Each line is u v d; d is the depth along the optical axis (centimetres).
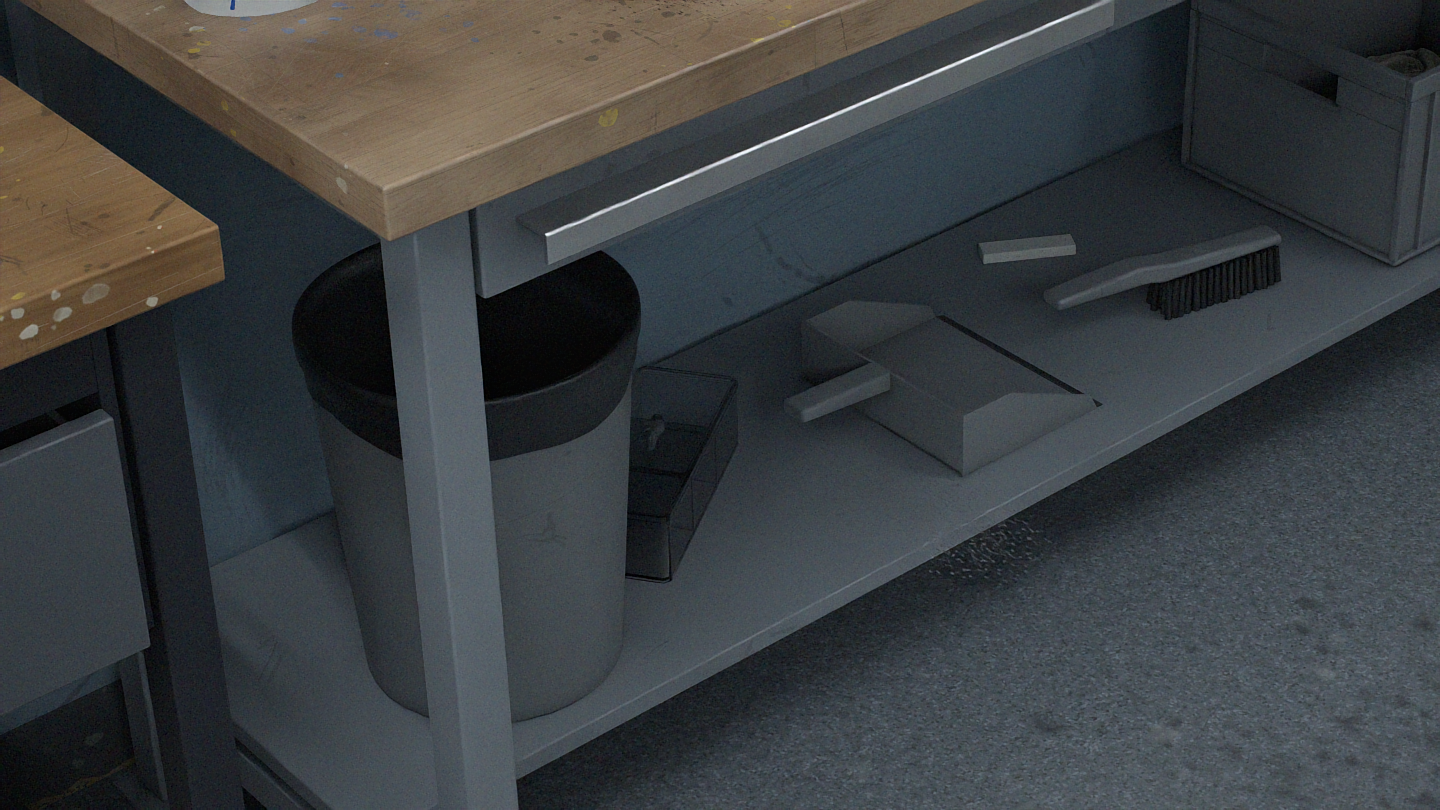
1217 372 294.9
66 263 178.6
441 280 198.4
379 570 244.9
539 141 192.2
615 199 201.9
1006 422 281.4
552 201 202.0
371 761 248.2
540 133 192.0
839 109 212.1
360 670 258.5
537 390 231.9
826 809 271.9
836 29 205.8
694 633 261.6
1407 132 301.0
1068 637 292.4
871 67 217.1
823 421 289.5
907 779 275.1
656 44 201.3
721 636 261.2
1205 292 304.0
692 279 302.4
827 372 291.6
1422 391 327.6
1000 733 280.3
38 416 190.1
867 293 309.5
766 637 262.3
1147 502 311.3
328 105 195.1
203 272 182.8
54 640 189.7
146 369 188.1
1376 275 309.7
